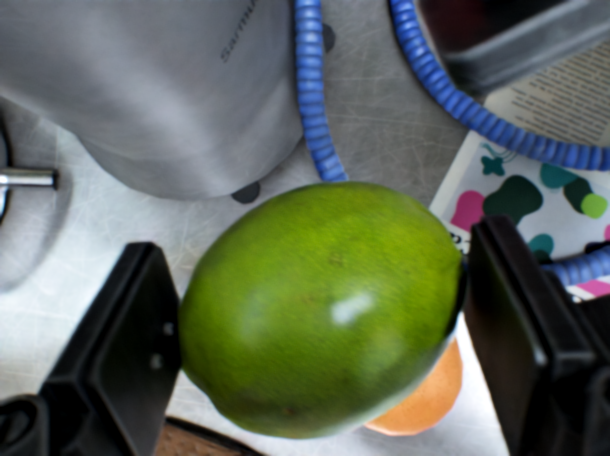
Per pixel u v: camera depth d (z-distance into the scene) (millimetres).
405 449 249
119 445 85
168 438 259
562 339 68
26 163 296
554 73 260
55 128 296
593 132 254
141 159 231
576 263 237
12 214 293
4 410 74
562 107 257
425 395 222
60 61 133
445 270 93
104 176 288
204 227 276
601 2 51
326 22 281
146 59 147
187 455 255
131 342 88
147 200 283
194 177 246
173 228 279
